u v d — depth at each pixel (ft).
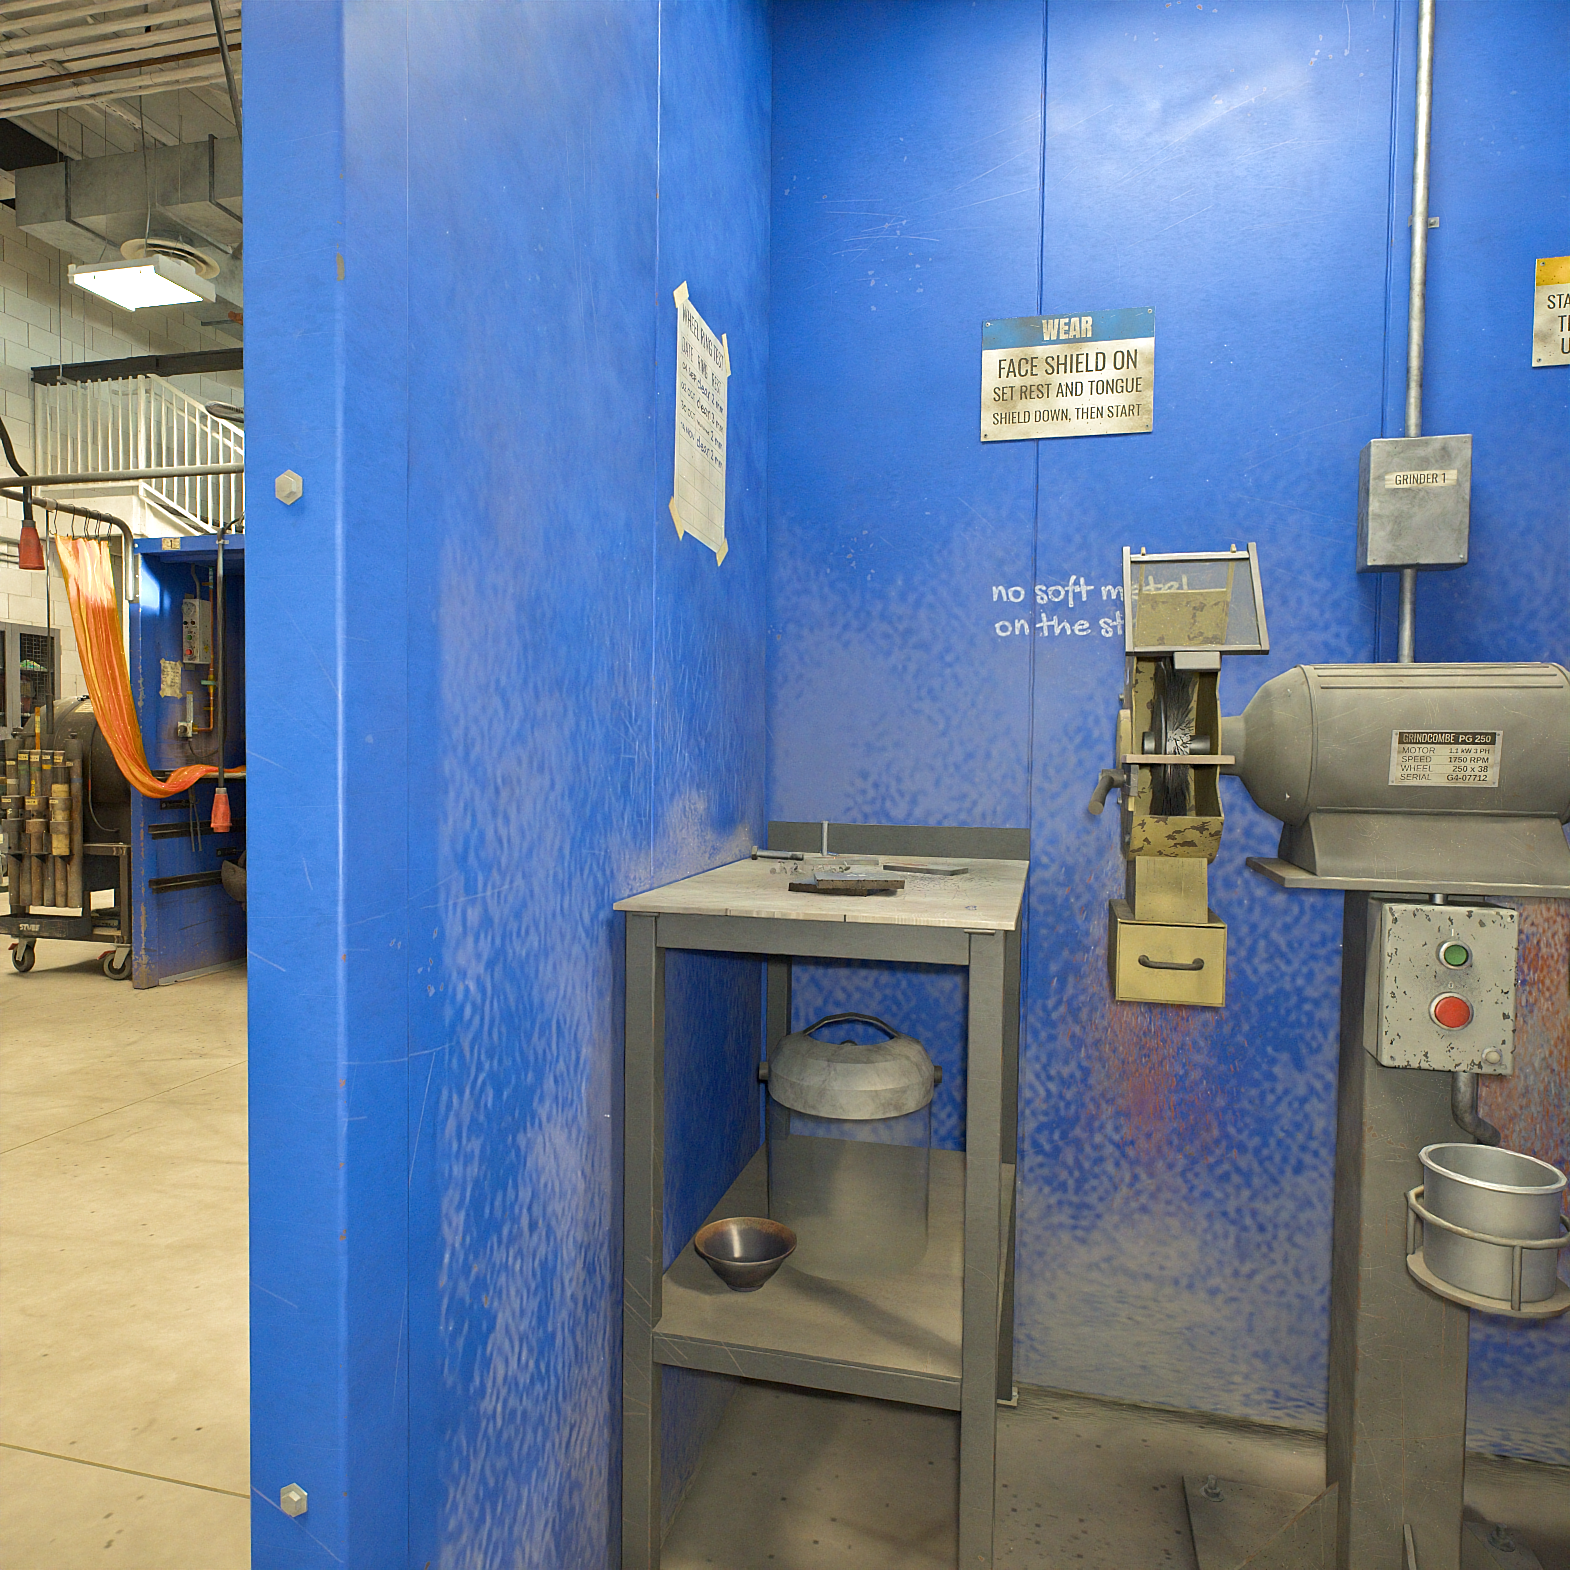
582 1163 3.702
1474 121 5.002
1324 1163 5.305
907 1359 3.707
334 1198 2.399
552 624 3.398
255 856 2.421
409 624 2.647
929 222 5.624
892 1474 4.995
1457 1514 3.933
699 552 4.775
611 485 3.823
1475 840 3.780
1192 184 5.308
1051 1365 5.661
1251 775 4.096
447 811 2.831
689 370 4.579
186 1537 4.543
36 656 28.289
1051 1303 5.650
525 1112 3.289
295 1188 2.423
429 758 2.744
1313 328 5.196
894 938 3.610
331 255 2.324
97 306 30.812
